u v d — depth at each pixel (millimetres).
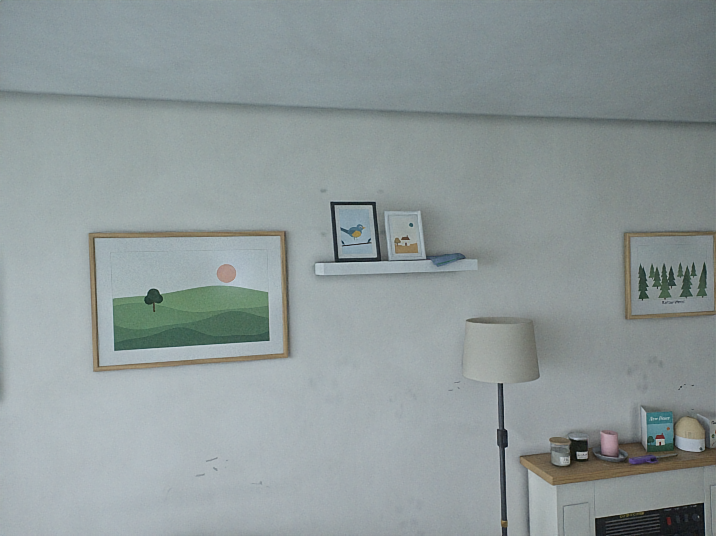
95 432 1928
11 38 1425
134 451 1960
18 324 1864
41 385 1884
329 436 2137
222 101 1989
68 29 1375
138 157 1950
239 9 1281
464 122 2260
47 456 1892
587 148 2407
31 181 1868
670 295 2507
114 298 1922
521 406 2344
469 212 2272
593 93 2025
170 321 1969
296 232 2093
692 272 2534
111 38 1430
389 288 2189
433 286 2236
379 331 2182
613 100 2127
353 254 1990
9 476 1865
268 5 1265
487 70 1738
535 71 1763
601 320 2437
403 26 1395
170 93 1886
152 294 1953
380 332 2183
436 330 2242
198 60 1590
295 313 2096
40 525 1891
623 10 1351
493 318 2247
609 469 2180
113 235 1914
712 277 2562
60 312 1895
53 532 1901
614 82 1906
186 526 2009
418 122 2210
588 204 2412
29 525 1883
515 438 2339
